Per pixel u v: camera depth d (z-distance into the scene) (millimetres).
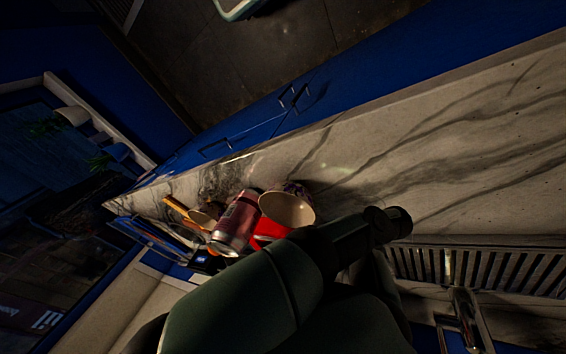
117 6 1046
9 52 796
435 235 272
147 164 1164
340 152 226
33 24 872
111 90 1078
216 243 279
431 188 221
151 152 1198
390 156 208
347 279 101
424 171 208
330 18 792
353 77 381
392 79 265
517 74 131
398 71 276
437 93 153
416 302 450
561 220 197
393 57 343
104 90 1051
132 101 1159
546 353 319
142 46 1178
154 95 1280
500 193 197
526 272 238
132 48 1204
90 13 1065
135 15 1052
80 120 931
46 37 897
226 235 266
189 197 474
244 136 488
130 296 983
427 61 249
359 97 277
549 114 140
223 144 555
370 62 403
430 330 415
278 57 966
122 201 715
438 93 153
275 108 570
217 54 1058
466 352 368
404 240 289
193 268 779
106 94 1055
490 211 217
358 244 64
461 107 155
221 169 336
